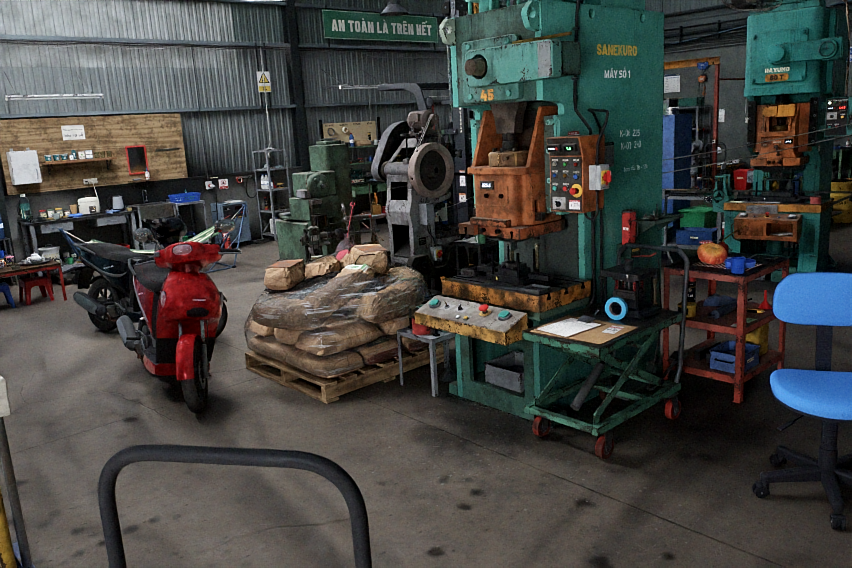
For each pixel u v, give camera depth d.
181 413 4.742
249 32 11.861
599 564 2.891
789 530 3.042
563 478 3.592
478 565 2.933
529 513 3.294
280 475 3.804
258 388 5.118
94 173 10.387
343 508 3.435
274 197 12.418
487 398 4.544
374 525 3.273
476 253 8.607
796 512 3.171
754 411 4.235
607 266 4.509
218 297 4.875
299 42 12.492
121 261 6.568
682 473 3.569
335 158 7.529
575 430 4.127
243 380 5.303
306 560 3.039
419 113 6.477
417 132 6.643
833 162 14.523
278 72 12.288
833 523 3.012
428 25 14.272
